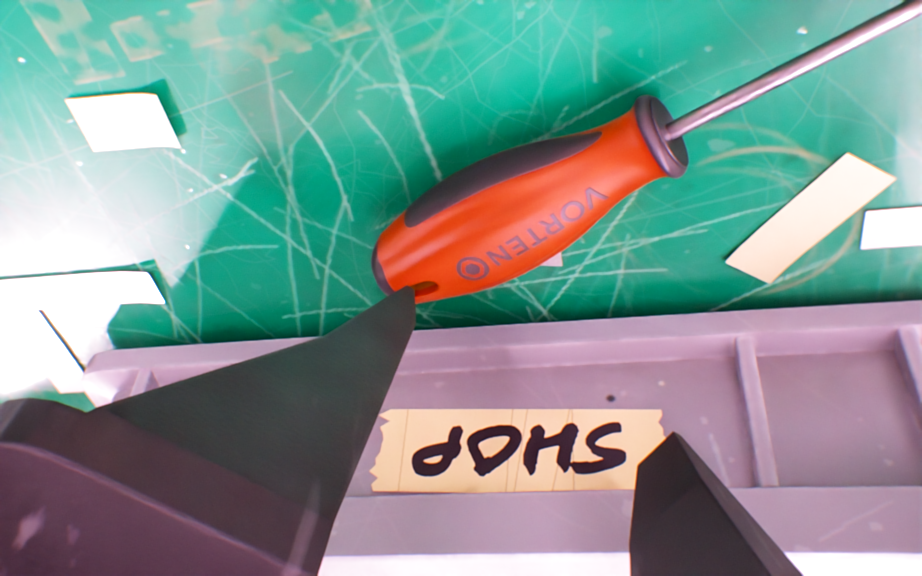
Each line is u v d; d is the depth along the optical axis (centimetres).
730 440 22.9
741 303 25.2
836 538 19.5
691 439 23.2
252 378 9.7
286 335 27.7
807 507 20.0
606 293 25.3
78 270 26.5
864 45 19.5
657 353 24.7
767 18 19.3
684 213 23.1
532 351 25.2
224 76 21.4
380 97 21.4
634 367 24.9
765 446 21.9
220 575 7.9
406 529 21.4
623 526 20.5
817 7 19.0
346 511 22.0
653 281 24.9
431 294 22.2
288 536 7.9
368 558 21.2
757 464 21.7
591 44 20.0
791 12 19.1
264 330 27.7
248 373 9.7
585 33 19.8
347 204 23.8
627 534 20.4
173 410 8.4
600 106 21.1
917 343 23.0
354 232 24.5
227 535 7.6
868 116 20.7
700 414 23.6
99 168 23.7
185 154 23.1
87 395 30.7
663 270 24.5
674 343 24.5
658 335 24.5
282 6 20.0
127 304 27.3
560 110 21.2
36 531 7.9
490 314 26.3
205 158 23.1
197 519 7.6
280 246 25.1
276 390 9.8
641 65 20.2
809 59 18.3
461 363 25.7
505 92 21.0
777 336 24.0
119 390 27.9
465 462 23.8
